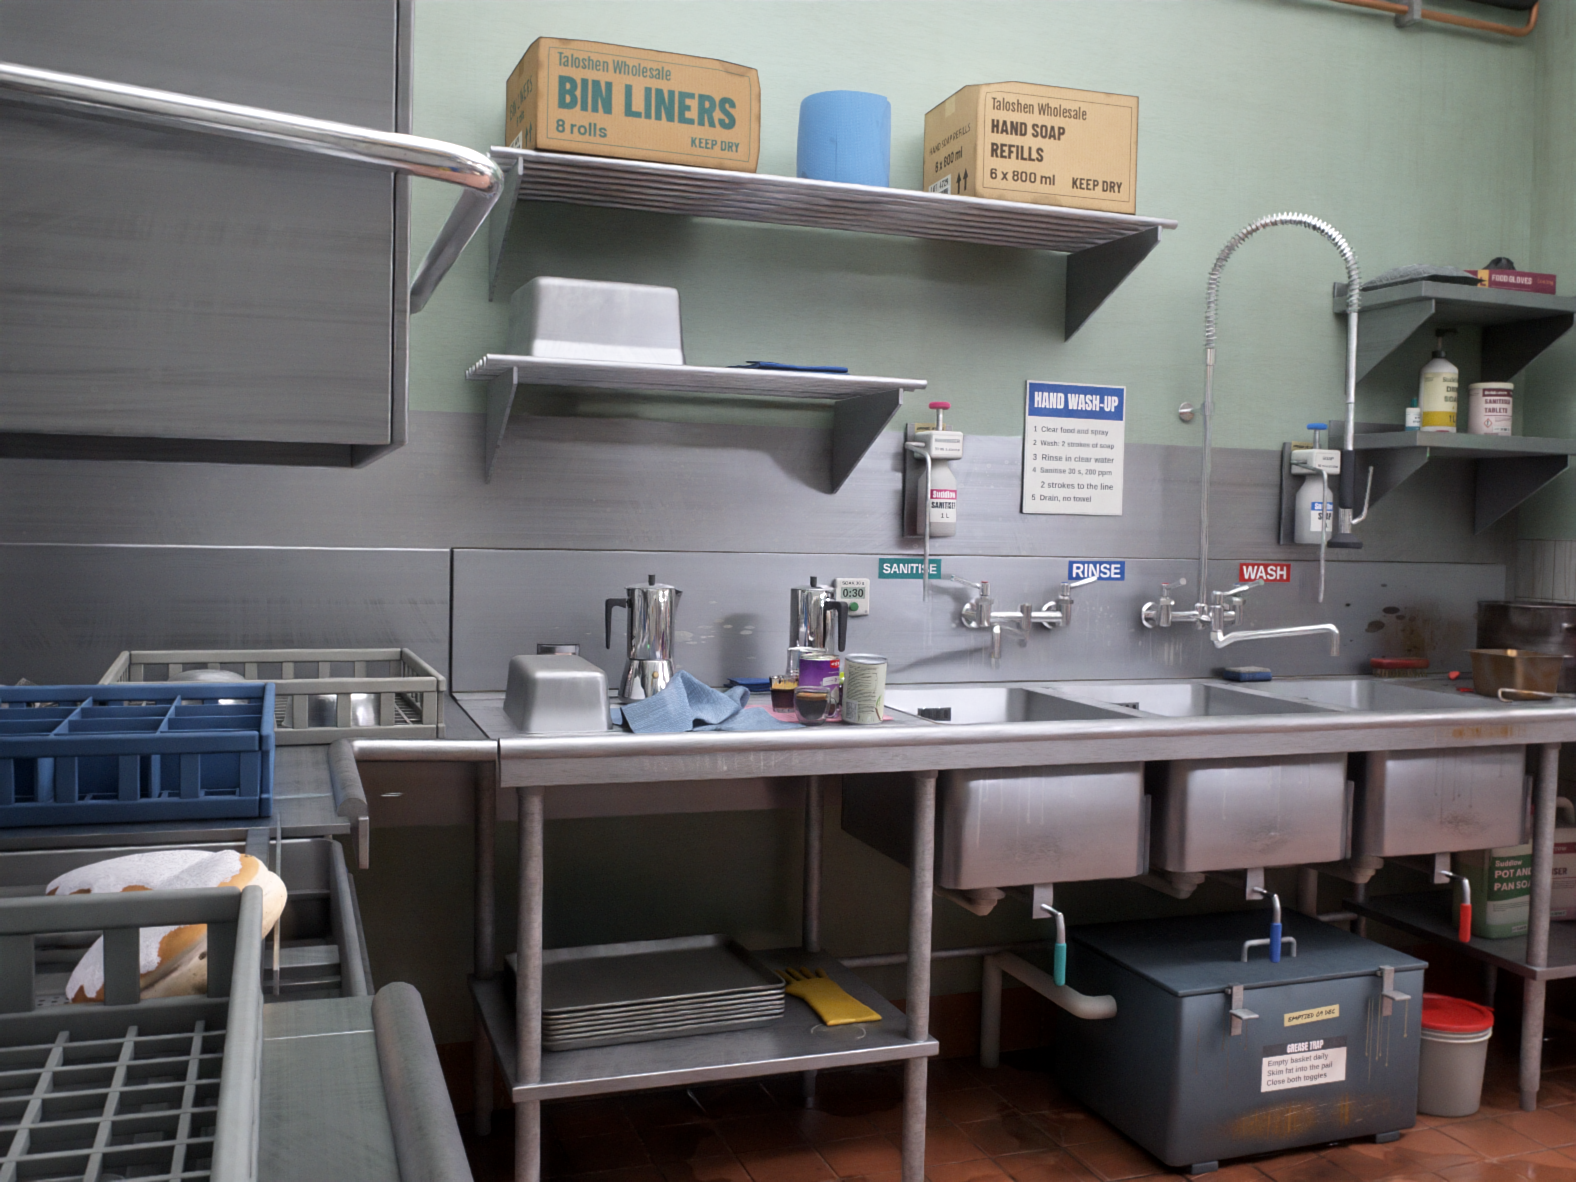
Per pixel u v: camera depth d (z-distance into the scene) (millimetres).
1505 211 3629
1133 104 2851
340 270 983
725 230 2940
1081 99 2818
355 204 984
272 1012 991
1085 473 3245
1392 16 3478
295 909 1576
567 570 2834
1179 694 3213
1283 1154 2744
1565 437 3557
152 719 1802
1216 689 3178
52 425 928
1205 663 3351
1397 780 2796
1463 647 3613
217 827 1564
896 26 3042
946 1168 2662
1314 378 3454
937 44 3076
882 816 2742
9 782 1530
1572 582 3536
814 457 3032
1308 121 3410
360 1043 938
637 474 2906
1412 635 3554
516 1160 2249
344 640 2698
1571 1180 2640
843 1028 2518
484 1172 2602
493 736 2260
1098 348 3249
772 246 2976
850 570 3037
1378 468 3372
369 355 992
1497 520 3673
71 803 1551
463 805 2824
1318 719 2640
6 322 915
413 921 2803
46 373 925
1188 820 2638
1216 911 3441
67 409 930
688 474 2942
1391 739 2703
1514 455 3476
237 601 2630
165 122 905
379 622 2718
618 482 2894
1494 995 3720
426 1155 730
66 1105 810
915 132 3070
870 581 3054
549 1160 2657
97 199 929
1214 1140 2659
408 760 2101
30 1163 729
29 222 916
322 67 971
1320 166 3428
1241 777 2670
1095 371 3249
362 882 2766
